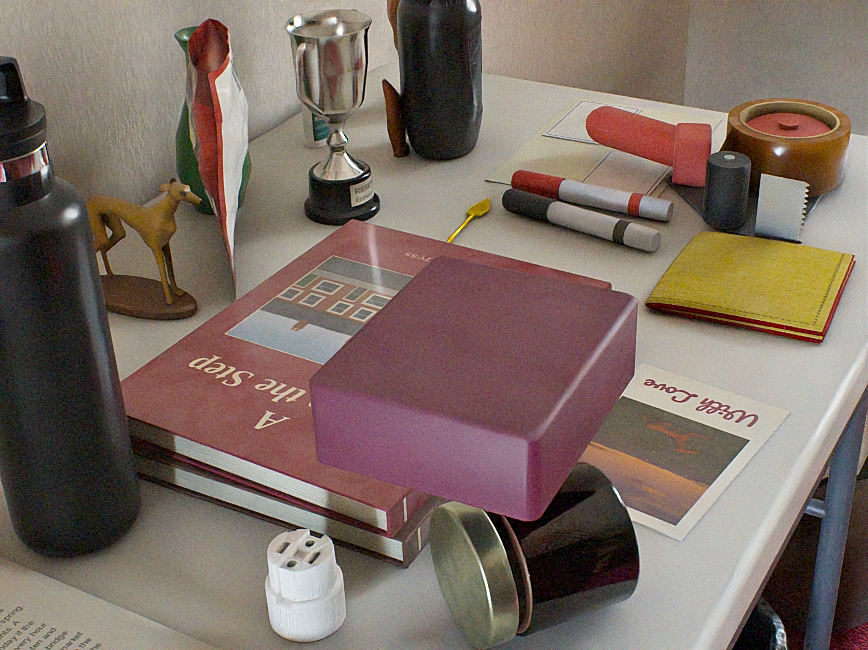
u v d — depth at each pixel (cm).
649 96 224.8
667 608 68.3
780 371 87.0
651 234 101.0
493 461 54.2
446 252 94.6
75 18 105.9
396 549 71.7
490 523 63.3
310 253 95.3
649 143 112.5
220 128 91.8
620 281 98.2
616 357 60.7
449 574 66.3
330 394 56.7
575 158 117.6
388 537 70.7
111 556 73.4
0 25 99.4
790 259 98.2
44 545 72.3
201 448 76.4
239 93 94.7
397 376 57.2
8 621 68.2
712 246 100.5
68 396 67.8
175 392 80.2
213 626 68.3
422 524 72.1
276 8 128.6
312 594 65.9
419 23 111.3
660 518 74.3
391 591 70.1
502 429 53.4
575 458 58.1
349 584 70.7
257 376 81.4
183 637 66.7
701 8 231.0
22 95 64.7
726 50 232.2
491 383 56.4
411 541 71.3
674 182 110.8
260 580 71.2
